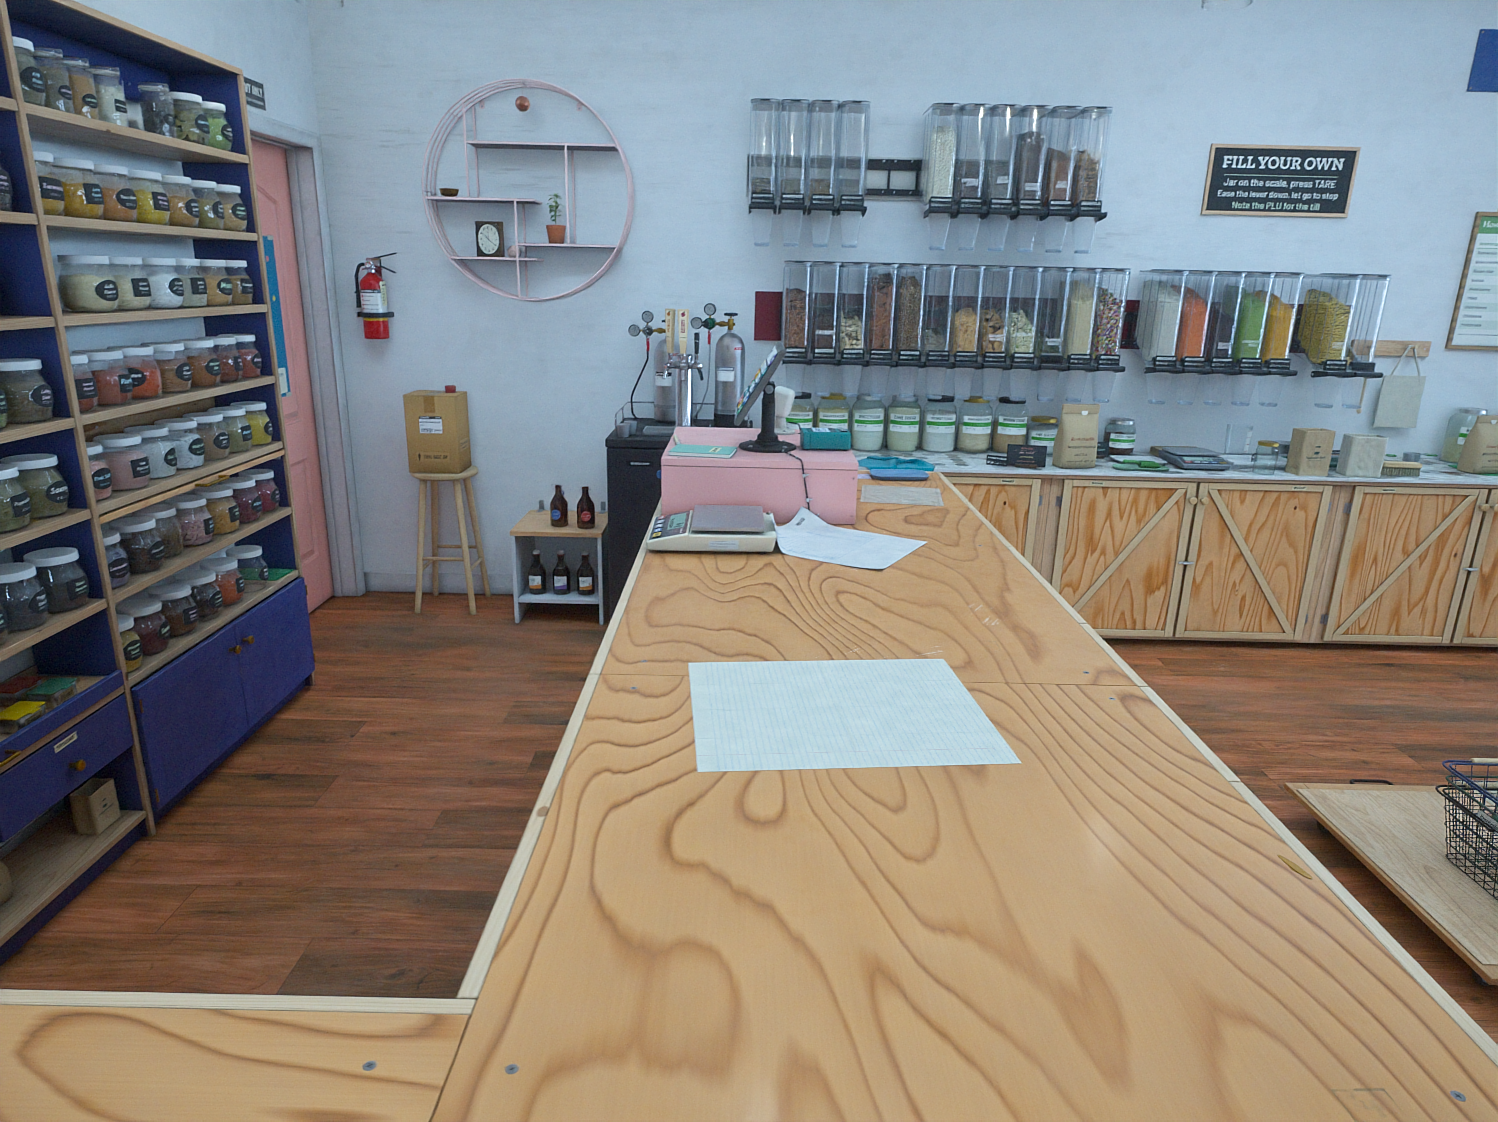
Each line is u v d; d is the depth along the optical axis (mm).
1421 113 4071
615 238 4231
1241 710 3605
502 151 4129
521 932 829
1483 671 4032
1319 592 4154
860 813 1026
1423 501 4021
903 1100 668
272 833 2679
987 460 4083
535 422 4471
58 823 2554
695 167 4145
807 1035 723
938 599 1722
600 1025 728
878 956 810
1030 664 1438
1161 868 941
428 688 3629
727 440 2441
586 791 1057
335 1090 665
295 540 3459
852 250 4242
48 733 2228
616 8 3967
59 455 2338
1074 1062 704
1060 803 1055
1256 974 799
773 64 4026
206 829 2690
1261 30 3981
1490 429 4099
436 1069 685
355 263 4267
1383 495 4014
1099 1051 715
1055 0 3952
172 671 2700
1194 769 1136
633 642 1488
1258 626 4188
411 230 4225
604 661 1414
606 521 4391
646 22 3982
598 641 4132
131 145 2677
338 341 4318
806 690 1328
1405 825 2653
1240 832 1007
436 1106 658
